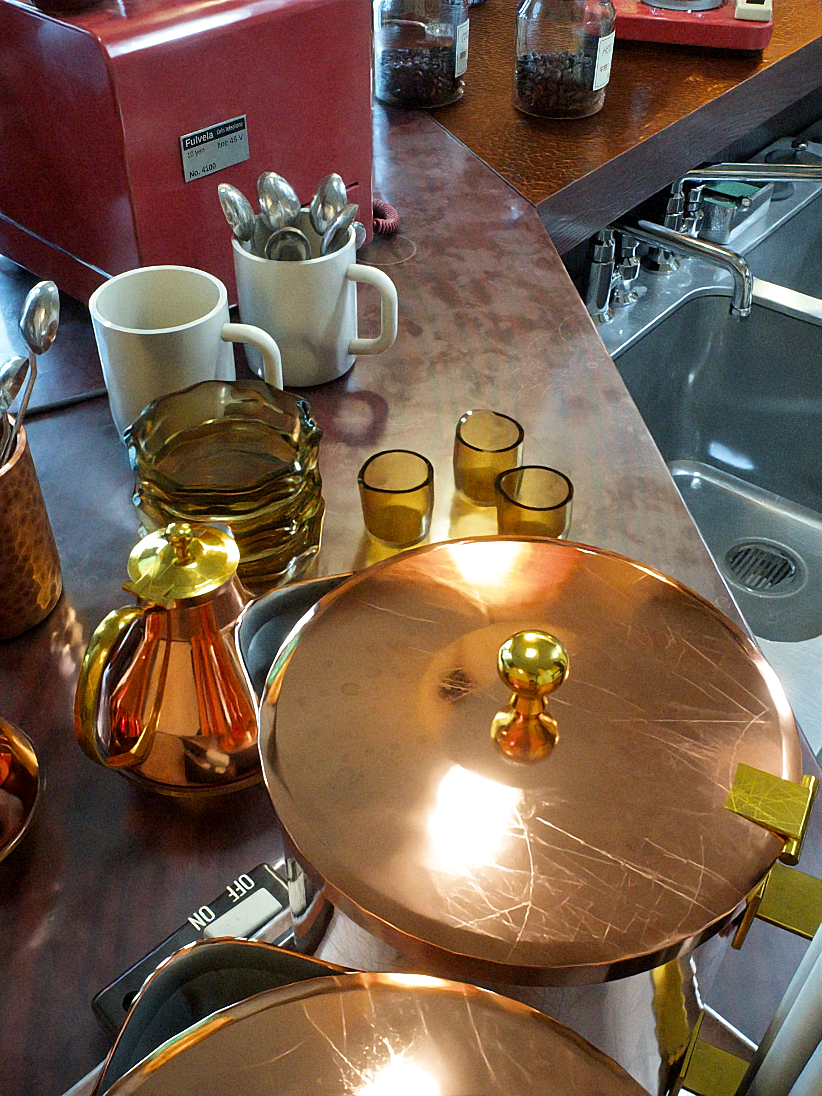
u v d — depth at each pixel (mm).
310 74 750
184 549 433
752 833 230
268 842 476
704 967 245
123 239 719
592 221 1057
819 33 1328
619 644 267
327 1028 198
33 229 801
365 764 240
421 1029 198
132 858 469
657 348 1266
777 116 1601
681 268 1318
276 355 644
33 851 471
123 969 432
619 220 1131
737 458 1402
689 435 1420
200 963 215
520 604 277
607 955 210
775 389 1318
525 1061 194
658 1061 270
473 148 1050
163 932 444
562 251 1035
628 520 640
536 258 883
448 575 287
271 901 425
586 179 1011
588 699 253
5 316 807
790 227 1462
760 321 1285
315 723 250
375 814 231
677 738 246
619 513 644
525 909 216
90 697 407
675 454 1435
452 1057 194
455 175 1003
